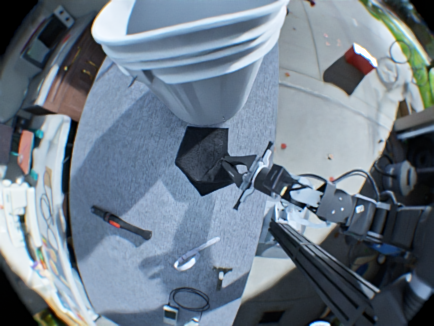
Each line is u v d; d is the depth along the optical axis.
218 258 0.427
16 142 0.349
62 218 0.959
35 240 0.348
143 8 0.195
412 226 0.083
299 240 0.412
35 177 0.407
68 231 1.019
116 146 0.456
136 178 0.447
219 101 0.305
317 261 0.264
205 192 0.433
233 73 0.218
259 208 0.438
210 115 0.375
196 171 0.420
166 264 0.425
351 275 0.184
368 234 0.201
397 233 0.112
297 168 1.170
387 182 0.996
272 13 0.121
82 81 0.656
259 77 0.468
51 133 0.454
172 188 0.444
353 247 1.098
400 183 0.795
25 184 0.388
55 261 0.393
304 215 0.682
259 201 0.439
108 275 0.418
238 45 0.152
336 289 0.166
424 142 0.758
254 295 1.085
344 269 0.213
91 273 0.416
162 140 0.455
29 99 0.329
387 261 0.865
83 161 0.454
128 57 0.138
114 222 0.400
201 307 0.409
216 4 0.254
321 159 1.173
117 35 0.179
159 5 0.215
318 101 1.211
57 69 0.391
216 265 0.425
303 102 1.211
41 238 0.397
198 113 0.352
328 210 0.233
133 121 0.461
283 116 1.202
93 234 0.432
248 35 0.137
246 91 0.341
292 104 1.210
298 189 0.246
